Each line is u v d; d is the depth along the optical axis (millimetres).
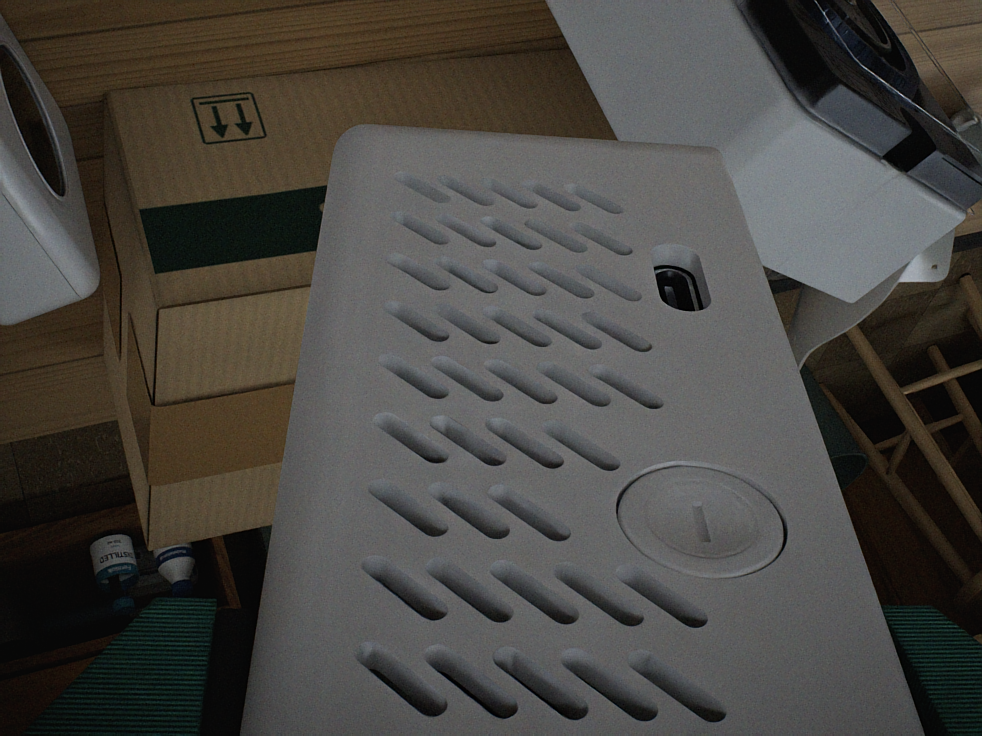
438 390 93
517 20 475
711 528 84
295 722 68
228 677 74
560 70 486
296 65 453
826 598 79
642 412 92
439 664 74
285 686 70
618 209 117
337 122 444
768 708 72
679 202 118
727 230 115
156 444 435
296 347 423
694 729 70
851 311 554
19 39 403
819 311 571
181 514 477
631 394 96
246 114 438
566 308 102
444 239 110
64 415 557
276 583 77
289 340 419
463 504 84
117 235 443
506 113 464
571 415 91
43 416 553
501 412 91
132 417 465
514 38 482
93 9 405
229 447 451
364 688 70
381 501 85
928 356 3227
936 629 84
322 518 80
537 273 108
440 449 87
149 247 396
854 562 82
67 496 2340
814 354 2985
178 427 431
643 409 93
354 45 456
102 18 409
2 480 2231
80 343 525
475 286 106
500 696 71
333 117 445
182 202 410
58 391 543
